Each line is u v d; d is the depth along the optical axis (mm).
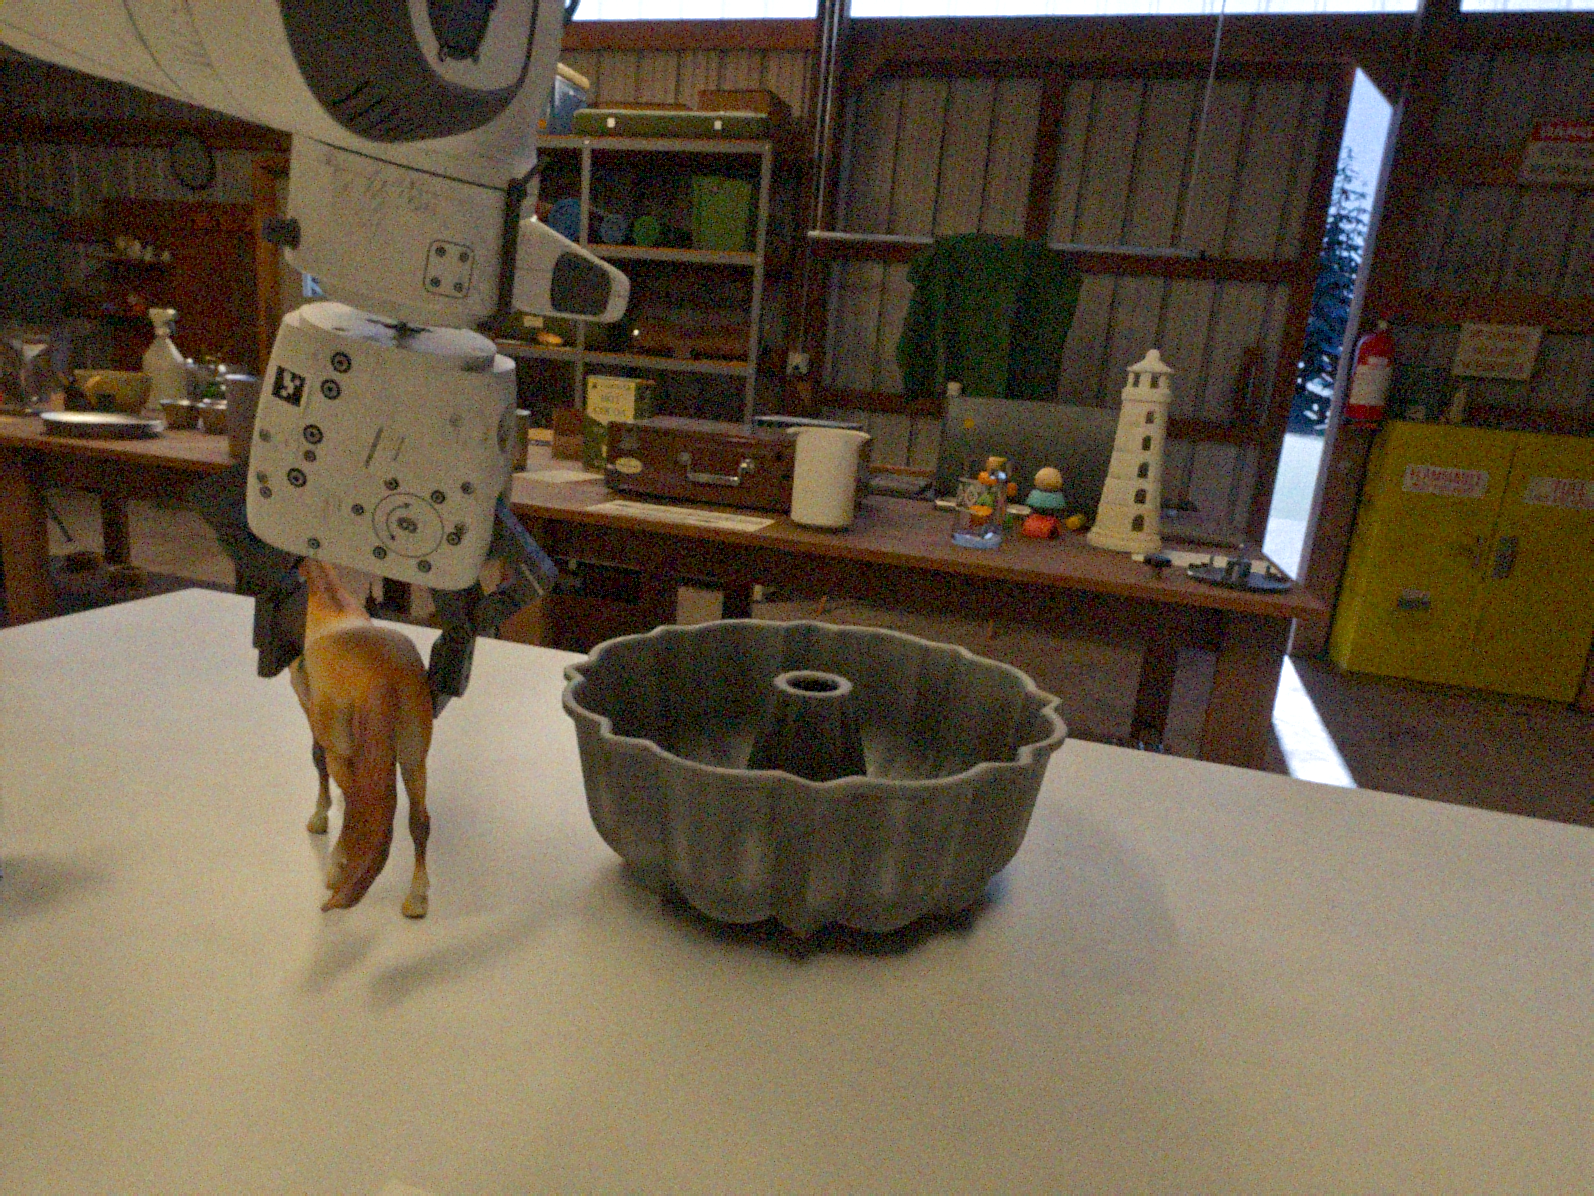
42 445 1955
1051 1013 425
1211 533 1962
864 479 2021
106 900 448
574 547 1787
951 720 608
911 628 4589
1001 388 4316
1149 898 531
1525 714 4045
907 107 4912
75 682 706
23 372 2469
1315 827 640
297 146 353
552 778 616
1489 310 4295
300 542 418
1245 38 4352
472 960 428
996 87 4789
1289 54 4318
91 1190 300
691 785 418
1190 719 3614
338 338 371
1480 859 614
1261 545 4811
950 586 1607
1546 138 4119
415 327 414
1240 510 4842
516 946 440
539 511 1670
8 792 539
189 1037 367
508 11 301
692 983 425
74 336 6580
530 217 387
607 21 5129
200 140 5924
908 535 1685
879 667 643
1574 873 606
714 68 5060
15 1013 372
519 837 538
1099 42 4515
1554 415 4304
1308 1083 395
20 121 6312
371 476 403
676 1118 348
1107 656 4392
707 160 4911
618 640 581
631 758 439
